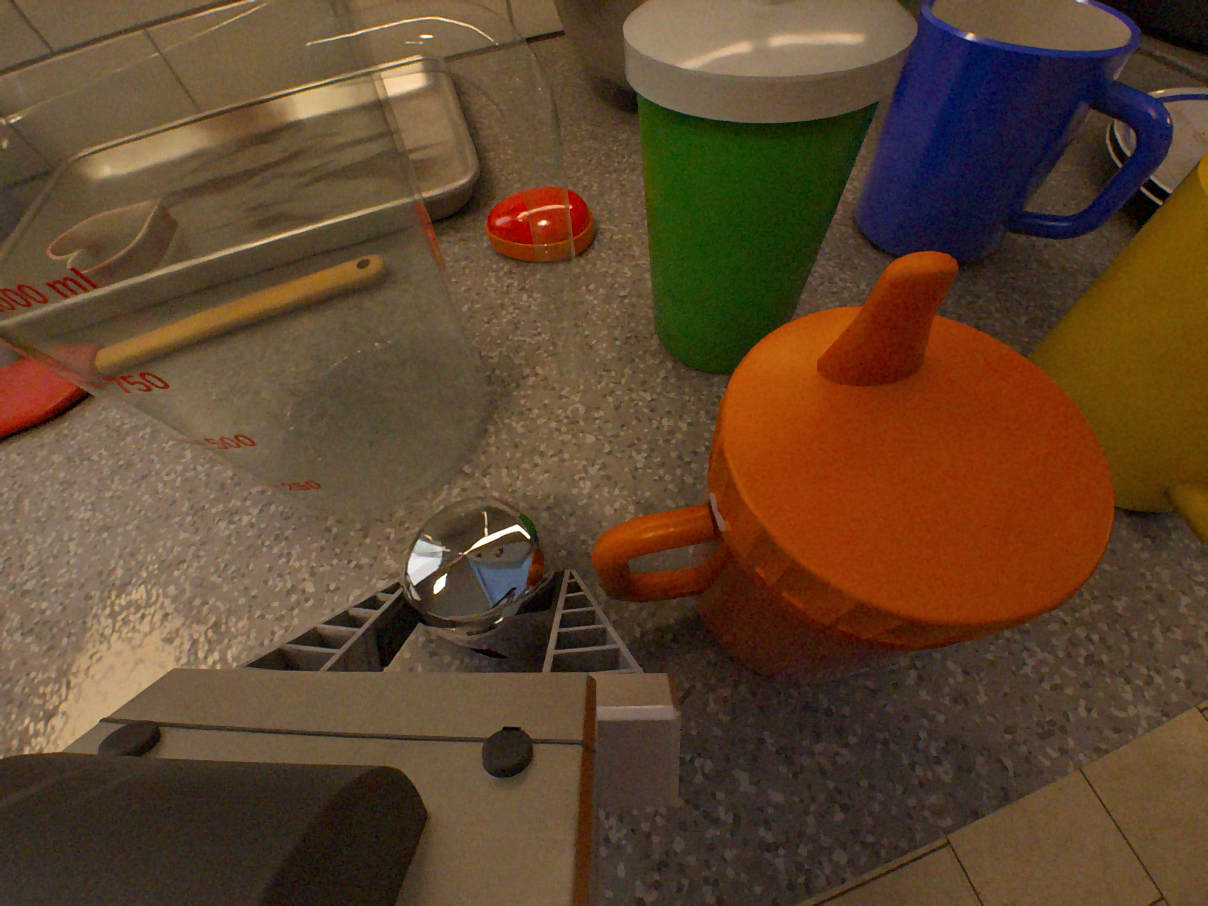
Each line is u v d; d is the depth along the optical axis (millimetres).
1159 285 122
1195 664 138
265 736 57
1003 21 200
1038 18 193
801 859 123
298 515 189
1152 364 128
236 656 161
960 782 129
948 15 199
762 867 123
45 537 193
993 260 237
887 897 765
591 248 264
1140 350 130
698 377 210
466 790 51
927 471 78
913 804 127
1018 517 73
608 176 302
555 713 62
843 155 130
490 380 218
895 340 80
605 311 236
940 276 70
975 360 89
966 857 783
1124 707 134
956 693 140
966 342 92
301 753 55
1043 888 750
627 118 342
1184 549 156
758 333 187
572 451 195
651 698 84
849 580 70
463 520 129
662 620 158
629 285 245
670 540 101
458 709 63
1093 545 70
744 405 88
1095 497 74
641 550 103
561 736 58
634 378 213
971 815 124
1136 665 139
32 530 195
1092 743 130
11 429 221
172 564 182
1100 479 75
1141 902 726
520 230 248
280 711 62
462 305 247
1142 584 151
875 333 80
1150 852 758
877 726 137
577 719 61
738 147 122
